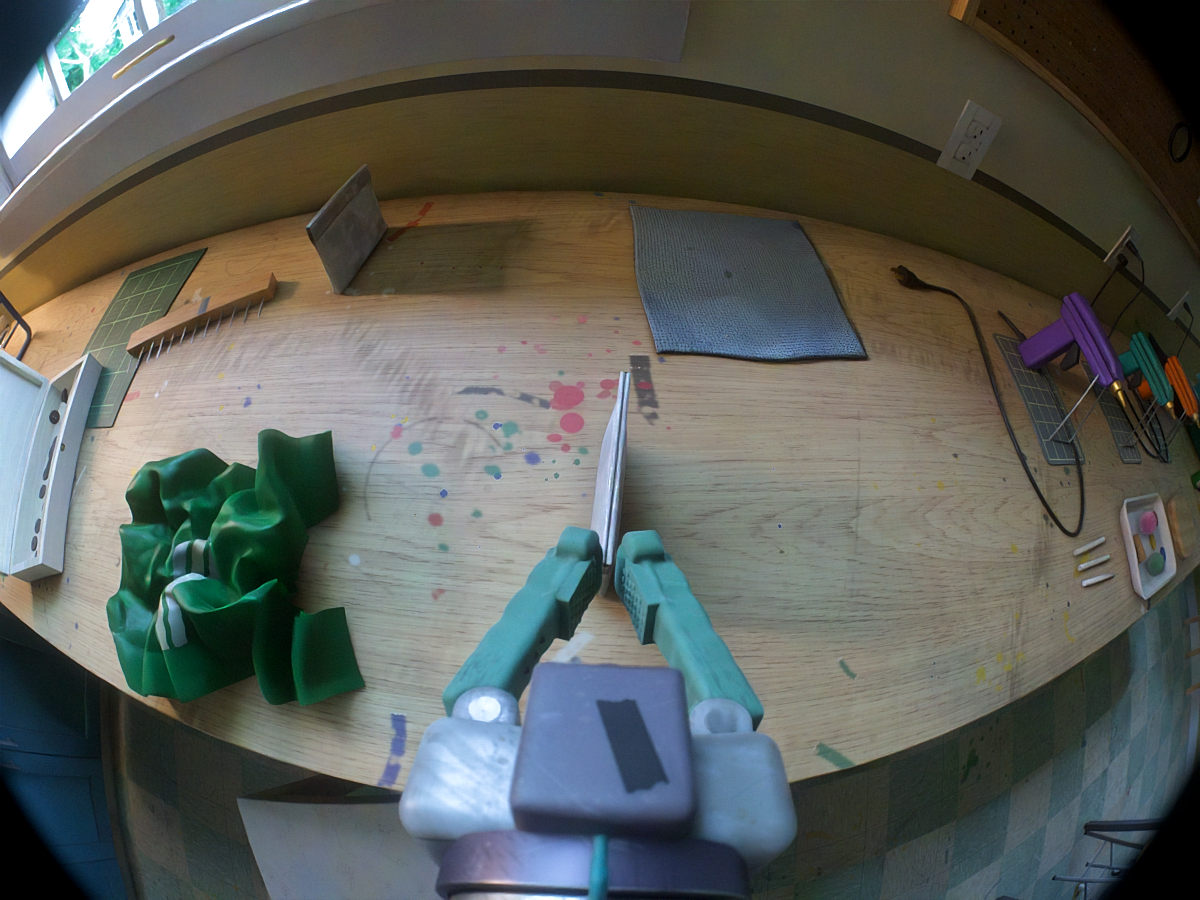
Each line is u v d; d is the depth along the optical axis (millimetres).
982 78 279
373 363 370
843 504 332
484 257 437
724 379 380
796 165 465
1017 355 441
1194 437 427
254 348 375
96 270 455
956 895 622
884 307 446
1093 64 151
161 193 389
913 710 255
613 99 406
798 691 267
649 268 432
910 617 290
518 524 314
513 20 305
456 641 274
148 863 491
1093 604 284
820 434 361
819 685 268
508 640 138
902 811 825
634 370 378
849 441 359
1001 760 852
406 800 72
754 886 756
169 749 754
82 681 630
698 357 389
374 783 223
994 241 501
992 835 715
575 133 445
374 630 272
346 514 308
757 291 428
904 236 537
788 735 252
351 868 293
